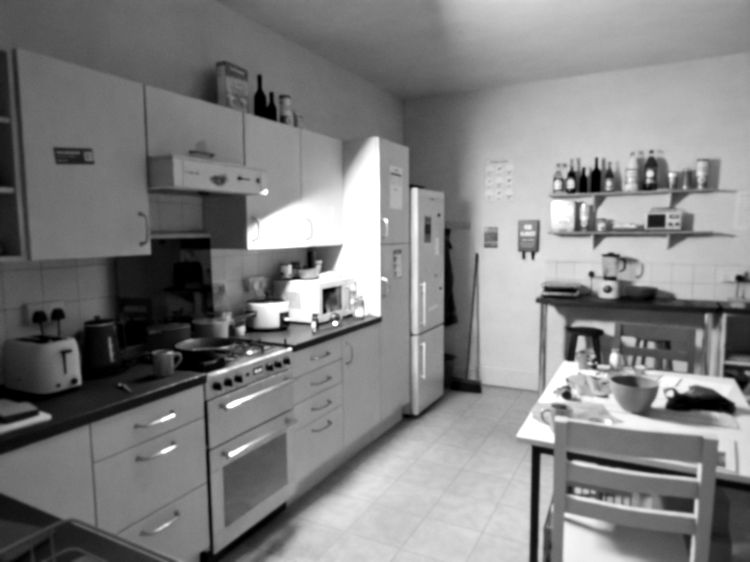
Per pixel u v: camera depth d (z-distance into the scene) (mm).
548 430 1922
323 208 3407
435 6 3032
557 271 4642
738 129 3940
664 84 4140
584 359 2706
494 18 3212
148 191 2443
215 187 2353
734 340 4053
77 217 1942
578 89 4438
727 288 4055
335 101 4081
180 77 2737
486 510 2767
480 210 4929
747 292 3997
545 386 4412
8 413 1591
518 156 4721
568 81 4469
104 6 2345
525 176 4707
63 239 1898
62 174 1886
